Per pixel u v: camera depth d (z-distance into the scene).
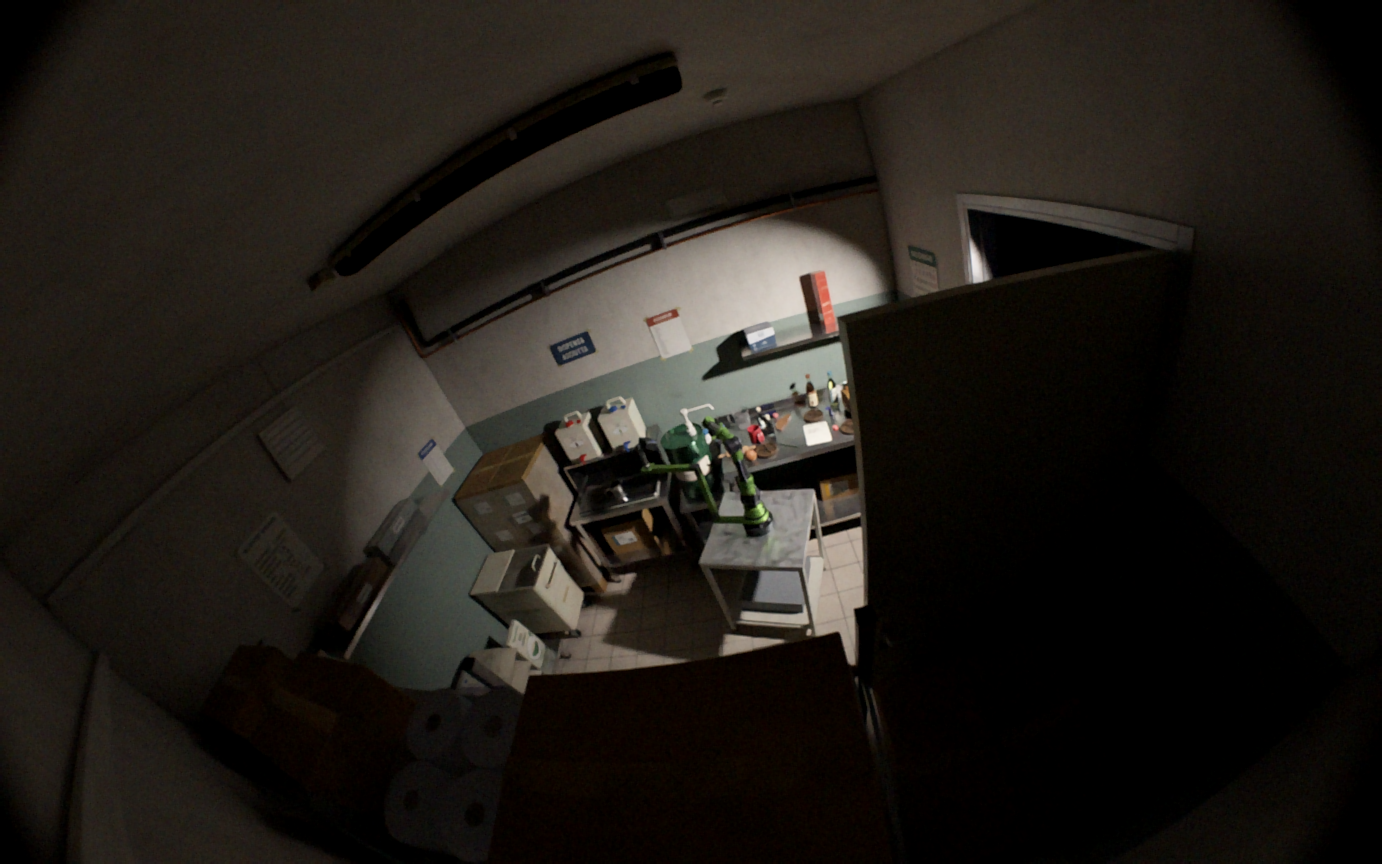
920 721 0.837
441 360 2.639
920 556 0.917
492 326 2.499
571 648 2.713
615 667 2.475
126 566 0.566
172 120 0.131
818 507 2.762
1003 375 0.633
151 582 0.652
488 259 2.237
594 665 2.534
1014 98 0.681
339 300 1.585
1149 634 0.650
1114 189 0.521
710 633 2.478
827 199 1.957
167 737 0.330
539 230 2.146
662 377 2.699
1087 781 0.469
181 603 0.754
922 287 1.896
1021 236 2.671
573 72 0.639
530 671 2.292
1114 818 0.352
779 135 1.799
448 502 2.584
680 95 1.058
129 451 0.649
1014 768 0.608
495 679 0.763
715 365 2.637
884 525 0.848
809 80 1.168
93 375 0.286
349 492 1.797
